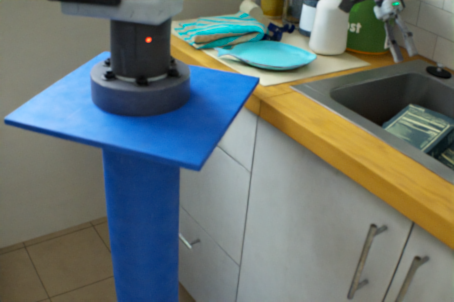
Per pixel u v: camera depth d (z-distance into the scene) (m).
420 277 0.728
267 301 1.137
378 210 0.779
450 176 0.736
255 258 1.134
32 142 1.635
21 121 0.719
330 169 0.854
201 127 0.744
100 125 0.726
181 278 1.543
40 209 1.777
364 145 0.808
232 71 1.047
